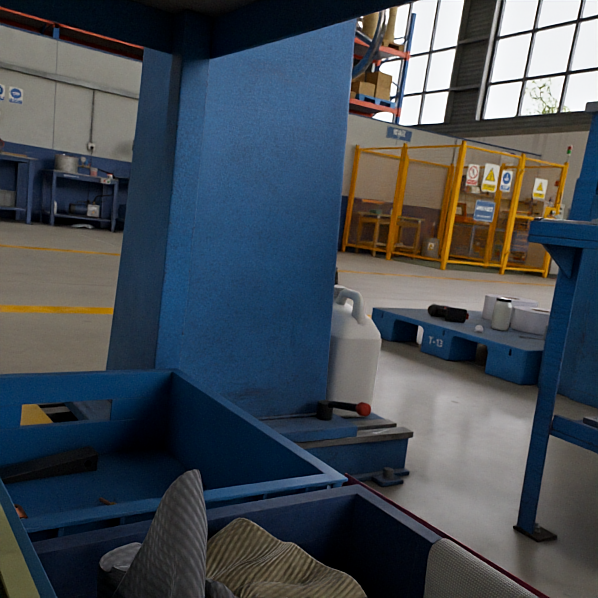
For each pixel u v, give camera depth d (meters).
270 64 1.248
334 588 0.496
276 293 1.327
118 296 1.356
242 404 1.321
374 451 1.460
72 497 0.769
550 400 1.252
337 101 1.339
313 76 1.301
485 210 10.332
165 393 0.933
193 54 0.888
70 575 0.458
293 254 1.335
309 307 1.375
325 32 1.302
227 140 1.222
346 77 1.343
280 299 1.334
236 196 1.248
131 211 1.317
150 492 0.801
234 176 1.240
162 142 1.201
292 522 0.558
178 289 0.937
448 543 0.514
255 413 1.341
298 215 1.328
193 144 0.910
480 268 11.893
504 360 2.664
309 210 1.341
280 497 0.565
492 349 2.714
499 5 16.520
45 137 9.203
